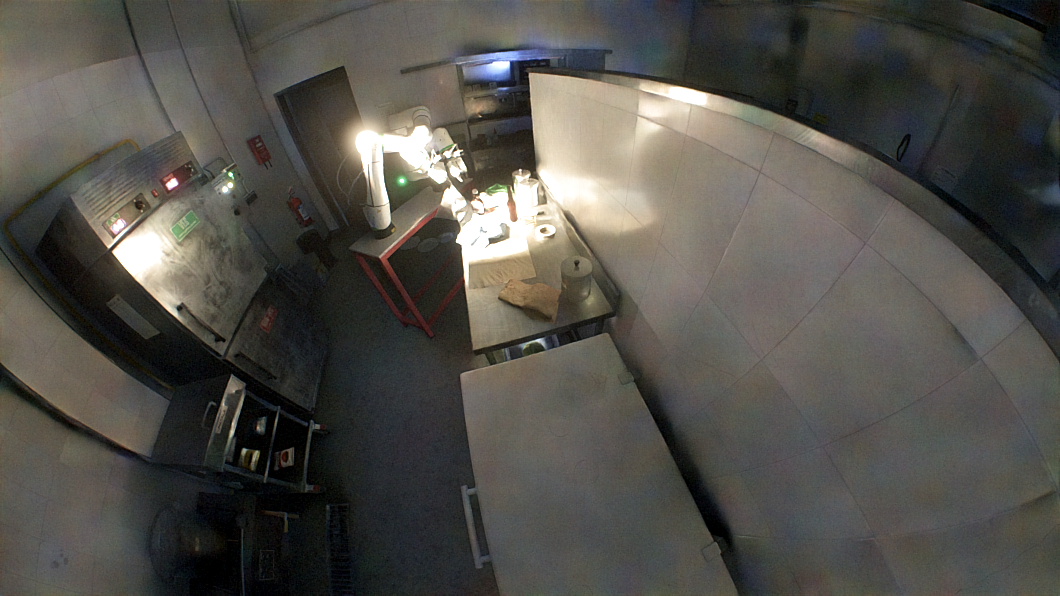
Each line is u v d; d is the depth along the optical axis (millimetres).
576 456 705
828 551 237
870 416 219
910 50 676
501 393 859
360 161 4585
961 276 107
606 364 919
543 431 764
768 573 371
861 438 229
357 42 1917
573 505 606
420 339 2025
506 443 739
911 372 167
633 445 714
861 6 828
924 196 132
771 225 362
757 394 449
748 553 455
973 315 94
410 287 2460
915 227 153
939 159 805
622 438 733
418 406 1627
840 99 1442
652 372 912
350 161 4492
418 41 2148
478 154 2780
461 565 965
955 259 112
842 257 255
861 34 976
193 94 940
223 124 1343
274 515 820
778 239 355
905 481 147
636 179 726
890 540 135
